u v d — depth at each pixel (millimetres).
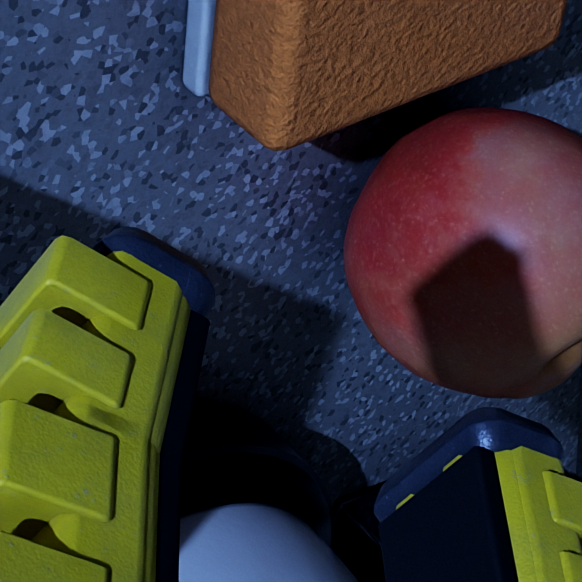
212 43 372
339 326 496
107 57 368
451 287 417
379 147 455
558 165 418
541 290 411
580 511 186
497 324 417
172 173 405
